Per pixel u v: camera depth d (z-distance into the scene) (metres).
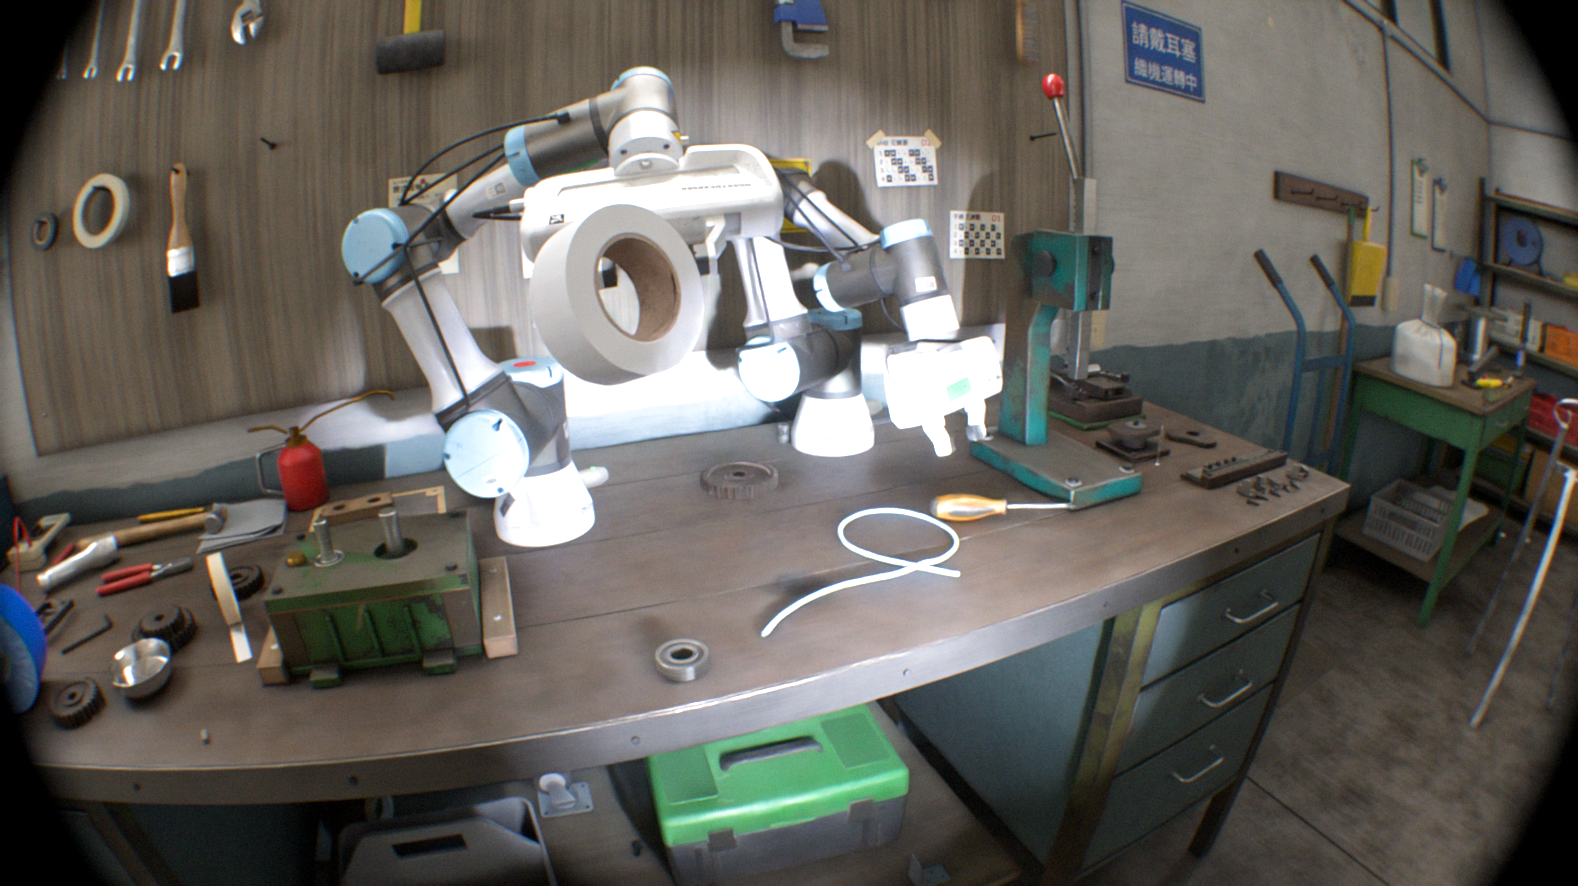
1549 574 1.922
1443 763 1.251
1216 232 1.625
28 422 0.747
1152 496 0.969
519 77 0.958
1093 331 1.484
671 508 0.971
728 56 1.065
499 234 1.021
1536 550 2.132
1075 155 0.981
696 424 1.264
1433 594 1.804
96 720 0.435
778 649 0.673
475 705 0.576
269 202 0.858
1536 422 2.369
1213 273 1.657
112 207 0.728
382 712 0.551
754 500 0.993
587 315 0.447
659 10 1.001
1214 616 0.896
